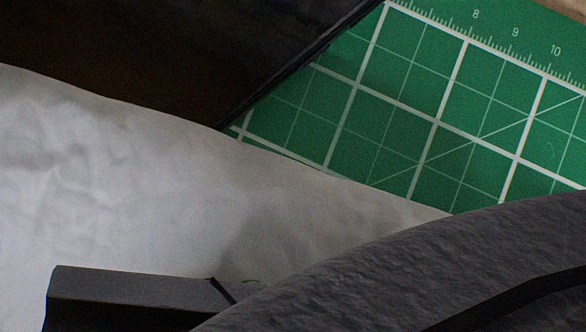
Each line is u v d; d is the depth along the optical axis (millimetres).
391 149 446
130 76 431
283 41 437
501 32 456
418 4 455
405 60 451
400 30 453
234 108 432
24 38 430
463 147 448
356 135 445
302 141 443
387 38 452
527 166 449
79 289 144
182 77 433
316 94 446
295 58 437
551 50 457
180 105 431
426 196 445
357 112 447
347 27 443
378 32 452
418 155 446
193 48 434
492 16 456
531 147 451
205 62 434
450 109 450
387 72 450
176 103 431
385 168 445
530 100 453
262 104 444
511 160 449
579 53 457
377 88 449
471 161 448
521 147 450
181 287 146
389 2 454
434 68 452
